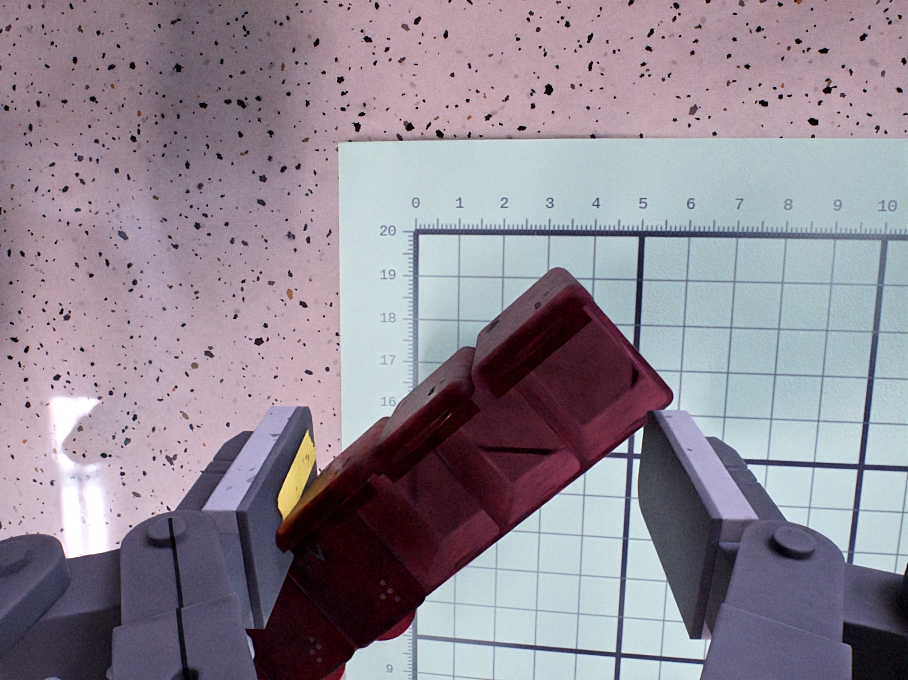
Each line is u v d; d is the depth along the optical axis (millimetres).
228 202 155
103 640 80
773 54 133
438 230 146
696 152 135
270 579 102
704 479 98
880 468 139
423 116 146
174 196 157
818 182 133
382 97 146
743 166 134
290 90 149
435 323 149
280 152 152
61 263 164
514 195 142
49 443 172
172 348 163
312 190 152
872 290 134
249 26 148
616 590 151
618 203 139
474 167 142
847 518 141
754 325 139
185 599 73
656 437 116
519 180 141
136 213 159
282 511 107
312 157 151
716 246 137
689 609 97
